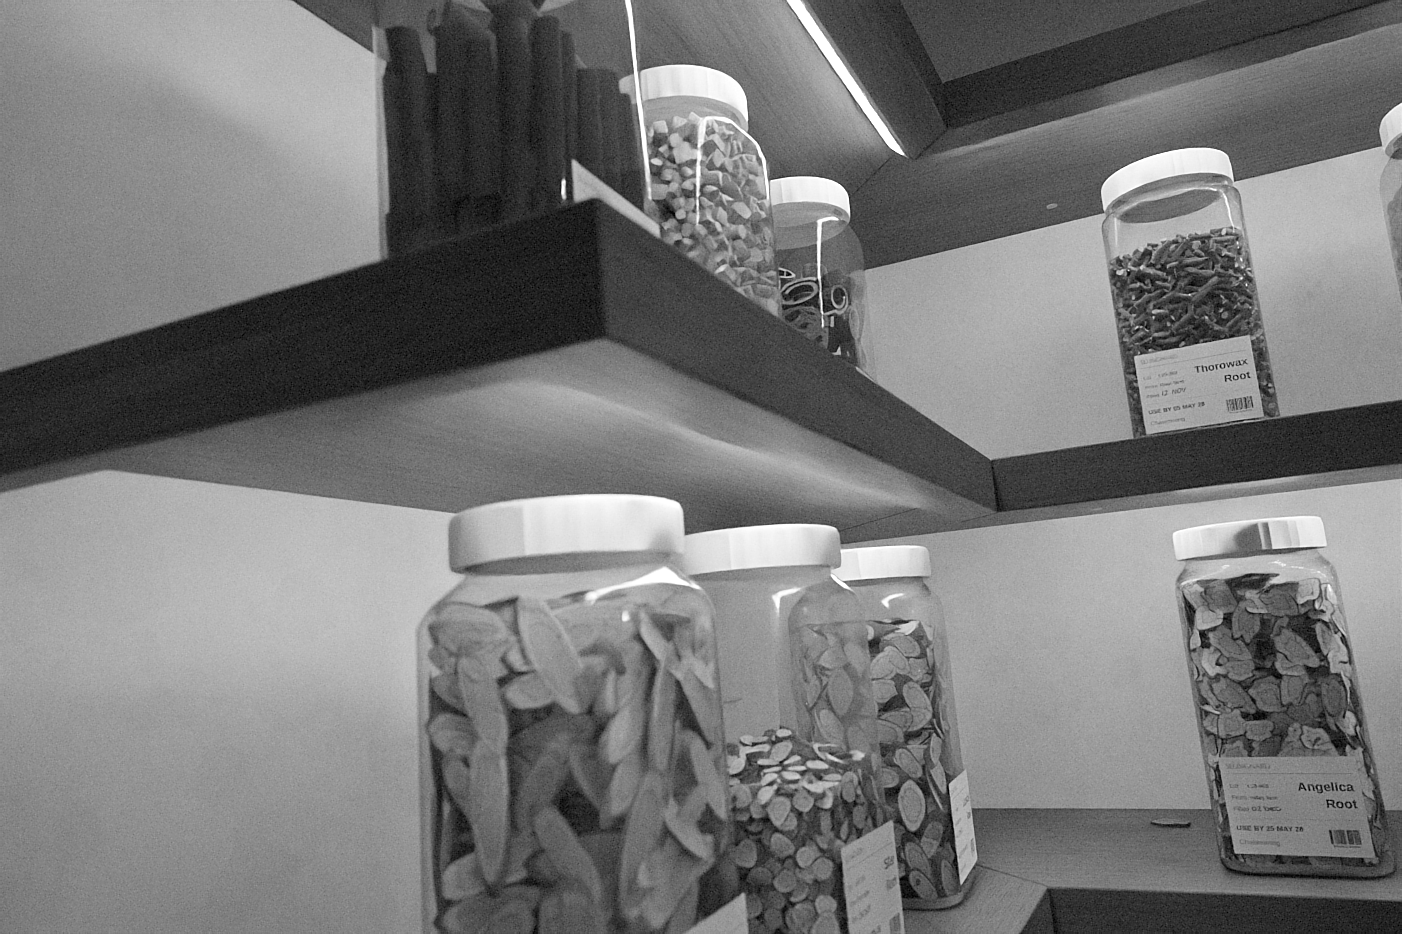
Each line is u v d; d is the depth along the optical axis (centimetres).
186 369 30.3
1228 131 79.6
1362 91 75.2
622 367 26.5
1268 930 57.6
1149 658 87.3
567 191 38.7
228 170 50.2
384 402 28.2
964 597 94.7
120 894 40.4
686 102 60.4
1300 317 85.6
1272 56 65.9
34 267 41.0
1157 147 81.3
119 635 41.8
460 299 26.0
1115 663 88.4
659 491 59.0
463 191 38.6
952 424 97.2
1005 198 88.5
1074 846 73.3
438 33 39.9
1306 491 83.8
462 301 26.0
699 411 32.1
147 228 45.8
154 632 43.2
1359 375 83.3
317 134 56.0
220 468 43.6
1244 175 87.9
